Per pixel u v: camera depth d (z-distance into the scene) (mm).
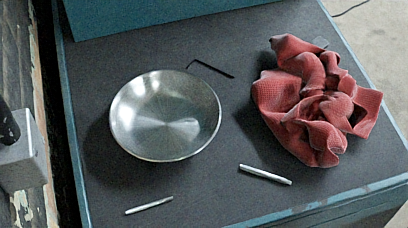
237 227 581
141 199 618
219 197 619
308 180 632
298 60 688
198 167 645
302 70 685
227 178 635
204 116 673
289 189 625
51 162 672
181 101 691
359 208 652
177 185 629
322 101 657
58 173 691
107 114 696
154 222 599
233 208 610
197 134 658
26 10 718
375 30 2137
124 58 759
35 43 751
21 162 357
